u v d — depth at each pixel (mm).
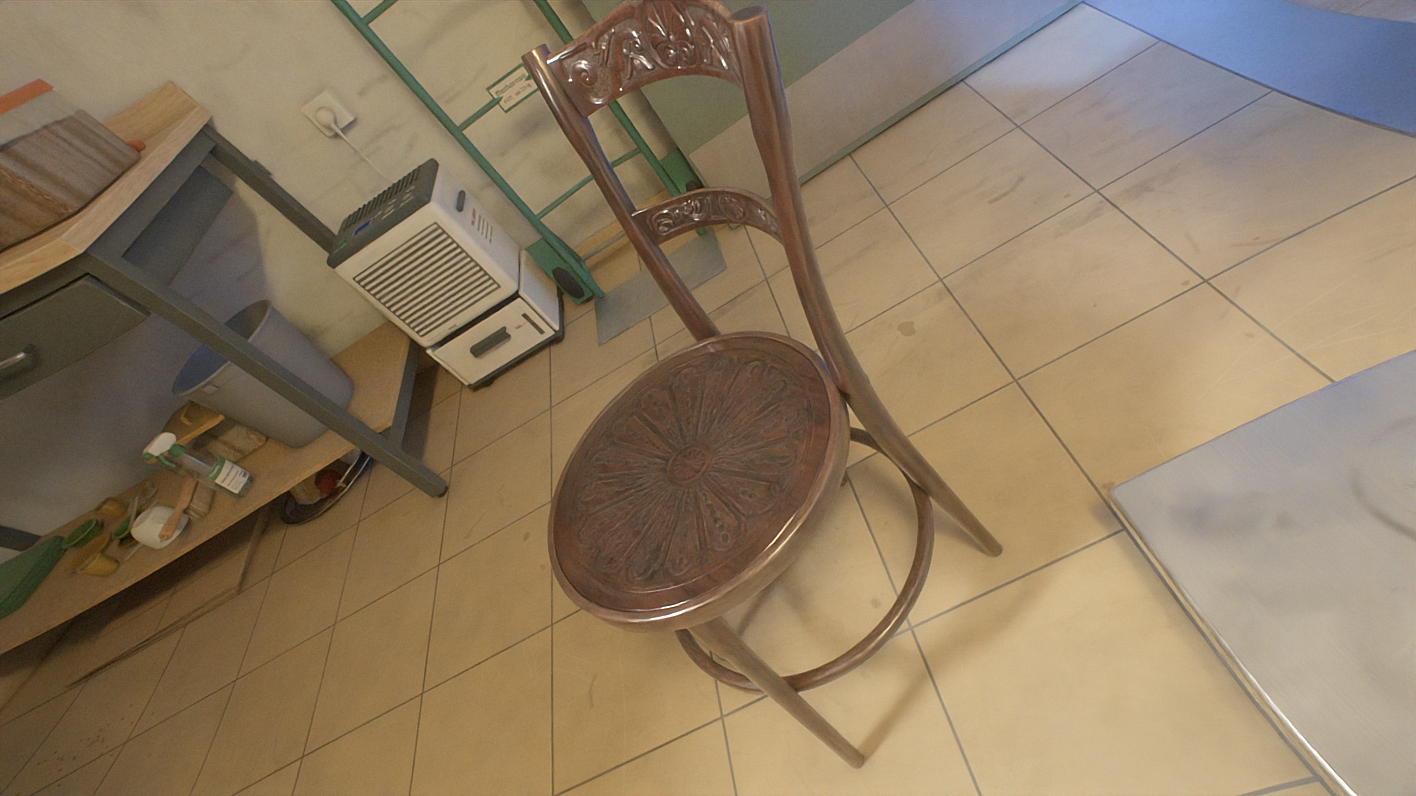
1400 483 832
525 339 2113
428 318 2014
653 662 1325
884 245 1699
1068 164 1557
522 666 1477
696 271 2025
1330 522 837
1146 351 1207
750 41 574
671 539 834
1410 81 1278
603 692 1341
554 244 2055
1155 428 1123
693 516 840
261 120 1936
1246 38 1517
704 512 835
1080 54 1760
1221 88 1471
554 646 1466
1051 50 1826
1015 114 1746
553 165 2148
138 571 2109
